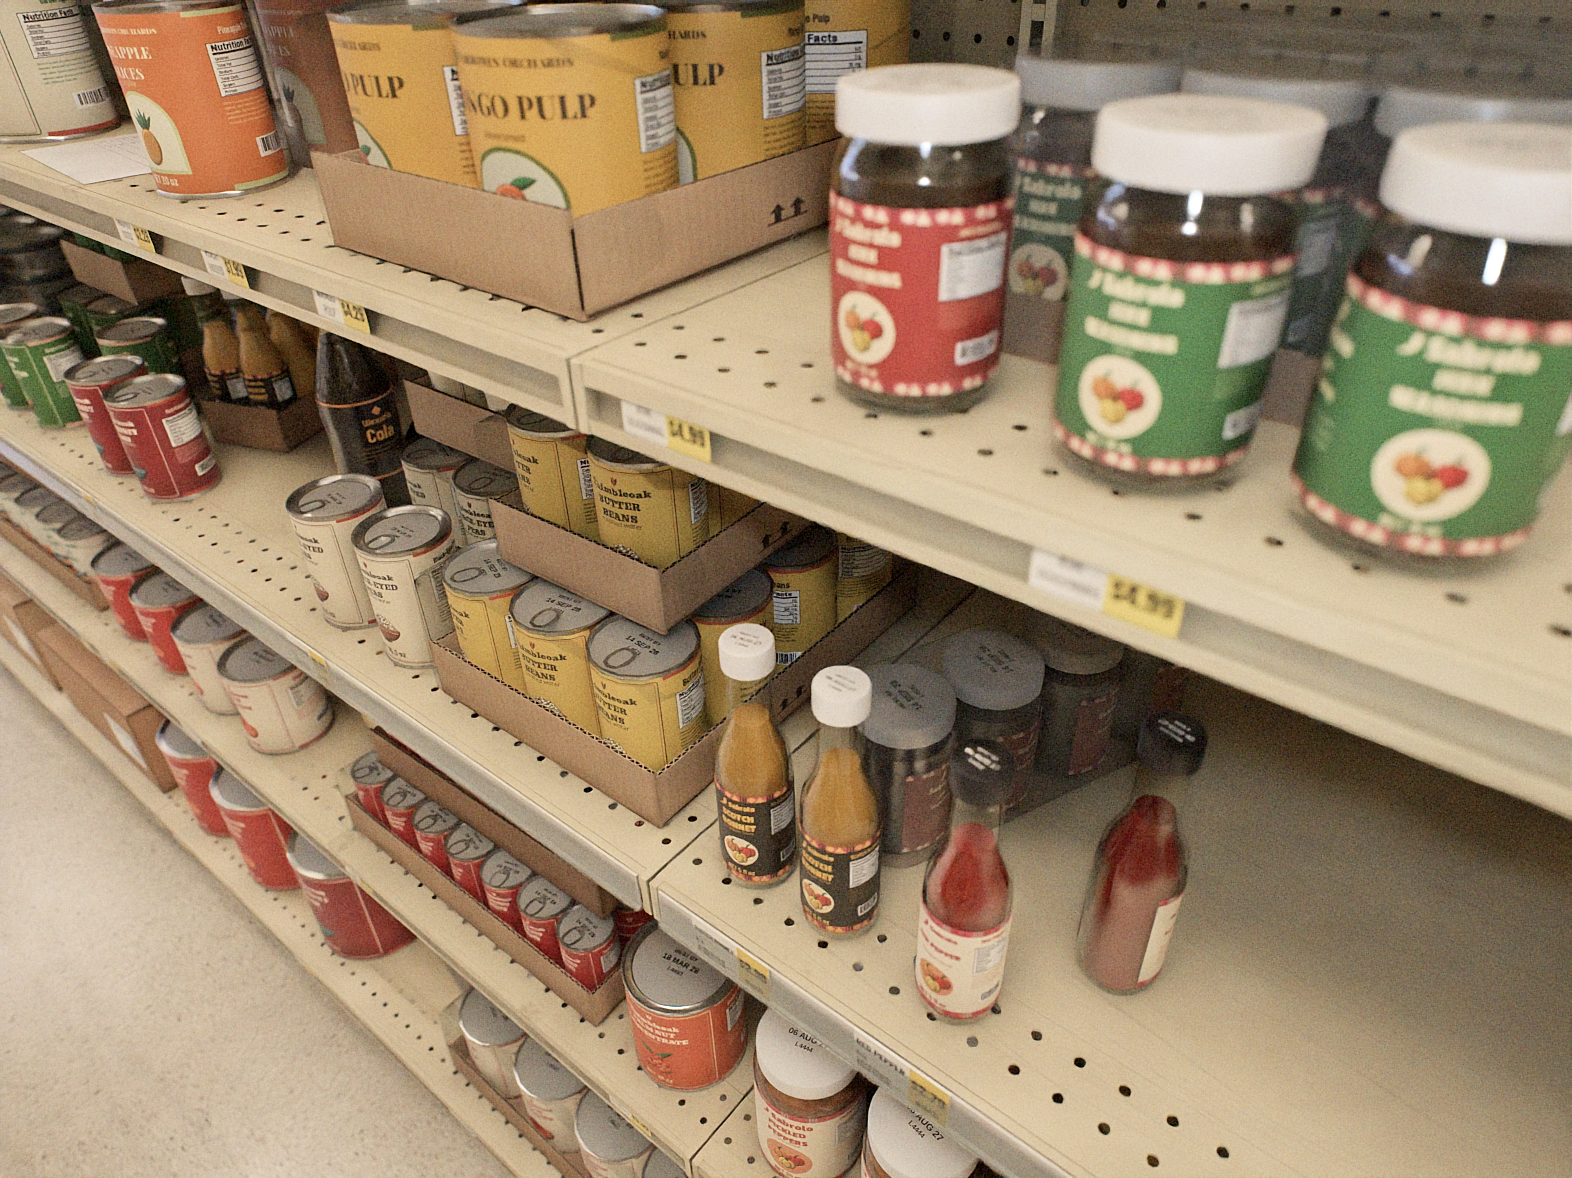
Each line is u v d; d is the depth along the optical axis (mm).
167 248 705
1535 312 261
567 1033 970
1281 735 766
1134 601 336
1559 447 284
